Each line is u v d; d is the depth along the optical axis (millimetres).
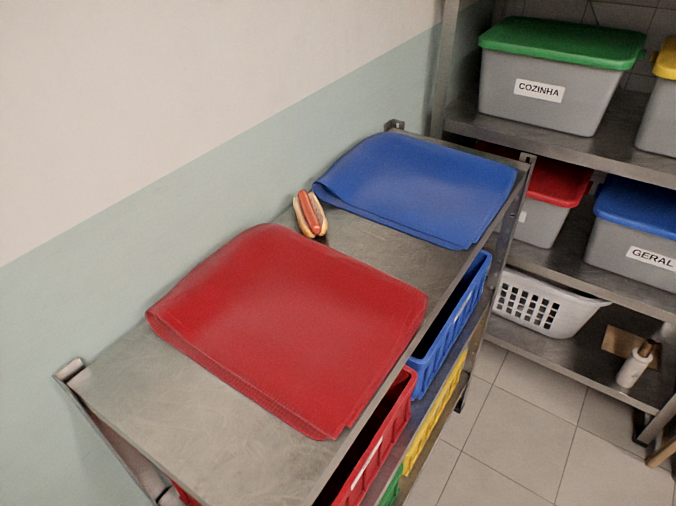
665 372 1494
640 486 1413
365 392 551
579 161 1107
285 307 654
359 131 1014
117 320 629
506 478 1437
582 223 1494
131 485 782
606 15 1319
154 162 588
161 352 612
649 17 1268
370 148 959
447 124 1250
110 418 540
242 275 687
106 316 611
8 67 418
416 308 623
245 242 715
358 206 856
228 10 601
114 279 600
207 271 671
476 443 1525
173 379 579
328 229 812
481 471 1455
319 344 602
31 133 454
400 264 738
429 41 1154
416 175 920
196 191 667
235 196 743
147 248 628
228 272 680
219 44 608
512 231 1061
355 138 1010
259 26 656
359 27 870
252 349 598
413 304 629
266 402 551
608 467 1458
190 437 520
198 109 617
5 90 422
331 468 509
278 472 489
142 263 630
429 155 934
